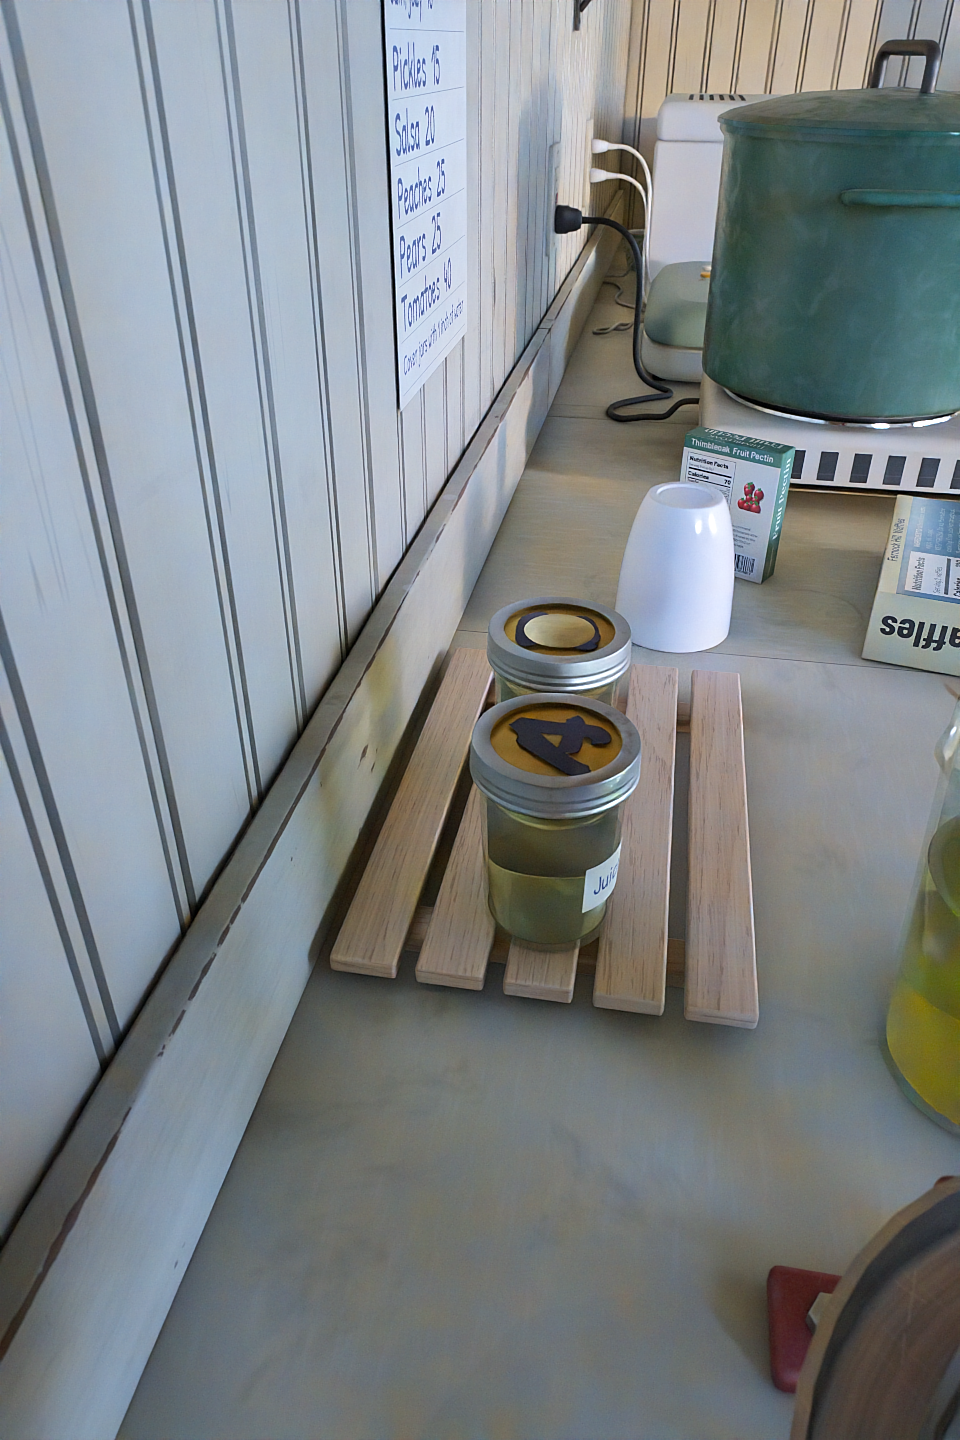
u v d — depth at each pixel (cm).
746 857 53.8
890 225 85.1
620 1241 38.6
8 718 26.5
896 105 84.1
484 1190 40.3
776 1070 45.1
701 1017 45.7
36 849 28.6
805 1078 44.7
